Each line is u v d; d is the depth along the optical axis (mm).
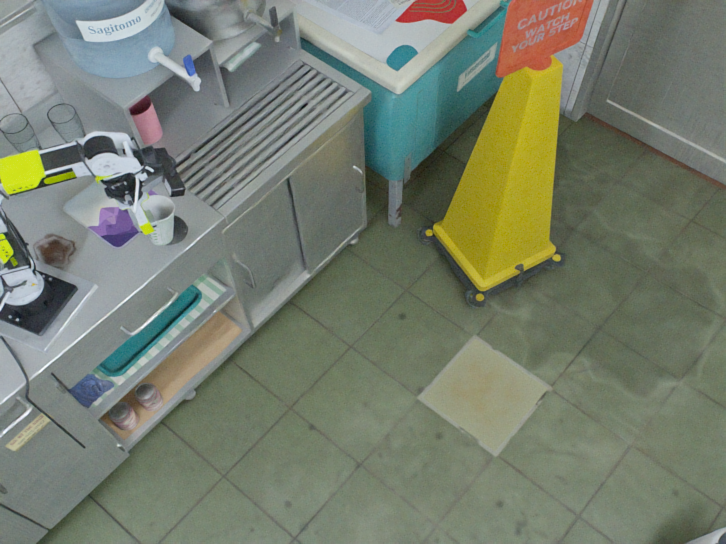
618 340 2789
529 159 2301
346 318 2844
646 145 3212
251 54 2292
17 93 2077
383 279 2922
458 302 2869
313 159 2297
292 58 2319
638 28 2844
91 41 1836
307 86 2266
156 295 2037
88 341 1913
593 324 2821
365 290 2900
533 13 1881
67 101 2164
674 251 2962
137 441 2527
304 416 2663
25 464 2055
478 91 2796
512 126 2192
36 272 1854
